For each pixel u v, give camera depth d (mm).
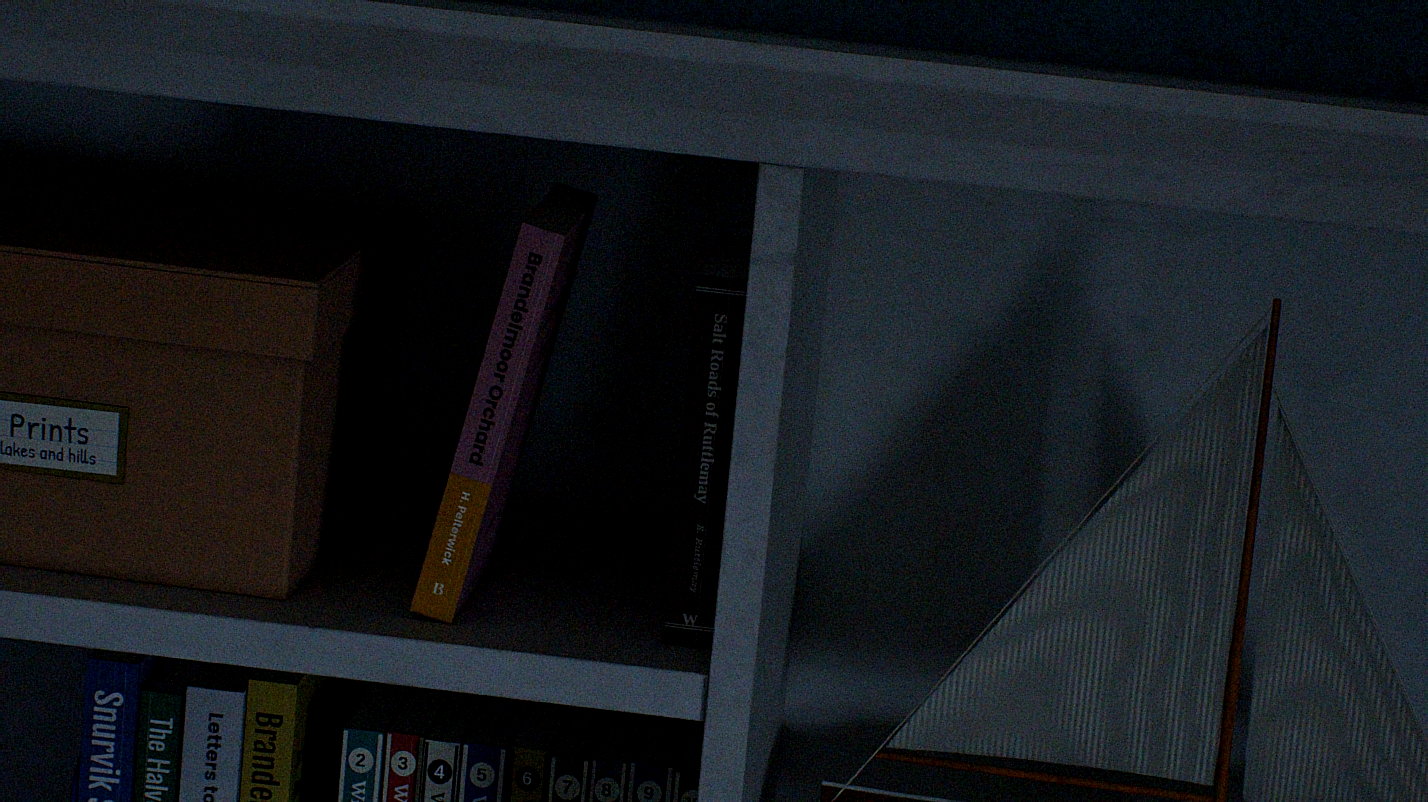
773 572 1951
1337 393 2125
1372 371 2121
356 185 2150
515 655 1905
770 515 1880
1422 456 2127
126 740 2087
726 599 1887
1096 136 1811
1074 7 2124
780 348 1861
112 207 2043
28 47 1855
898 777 2186
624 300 2149
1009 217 2122
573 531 2127
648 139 1842
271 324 1919
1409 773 2031
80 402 1941
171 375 1934
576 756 2073
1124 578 2019
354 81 1845
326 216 2074
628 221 2141
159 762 2092
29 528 1958
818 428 2153
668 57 1810
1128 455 2141
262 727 2084
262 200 2100
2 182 2080
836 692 2180
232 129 2150
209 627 1916
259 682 2079
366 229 2051
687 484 1924
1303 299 2117
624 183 2137
